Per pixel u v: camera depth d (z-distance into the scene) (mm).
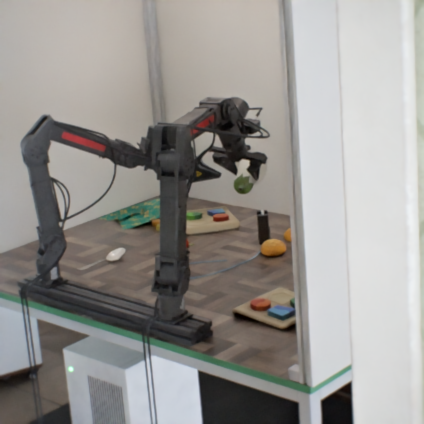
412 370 982
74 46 3478
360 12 917
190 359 2614
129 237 3431
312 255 2287
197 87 3640
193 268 3119
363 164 956
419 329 976
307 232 2263
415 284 960
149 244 3351
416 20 901
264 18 3374
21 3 3303
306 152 2222
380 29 908
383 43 909
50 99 3437
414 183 935
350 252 992
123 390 3187
